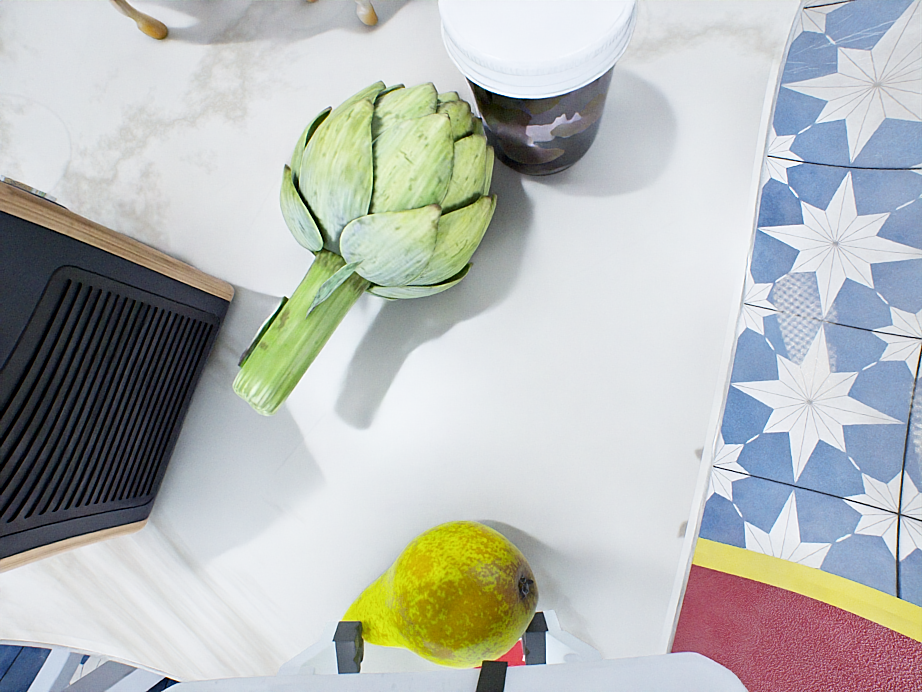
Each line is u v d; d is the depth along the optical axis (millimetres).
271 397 207
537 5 179
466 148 209
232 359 286
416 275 213
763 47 264
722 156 259
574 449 249
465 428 259
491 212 235
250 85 313
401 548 256
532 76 183
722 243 252
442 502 256
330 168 193
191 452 282
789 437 901
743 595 871
